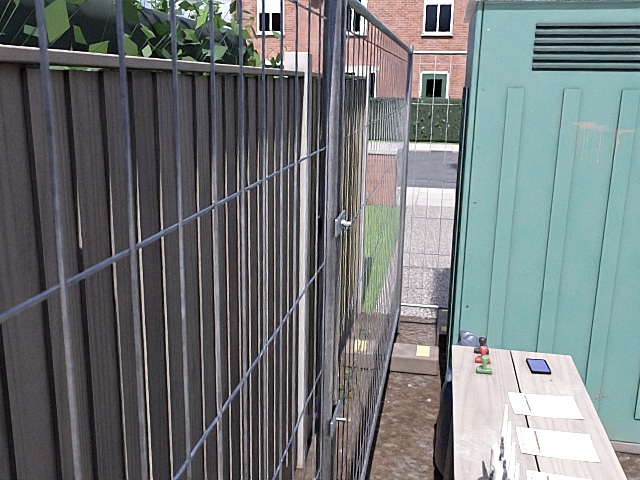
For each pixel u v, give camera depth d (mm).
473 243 3126
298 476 2988
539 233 3057
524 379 2310
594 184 2961
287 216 2535
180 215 624
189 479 693
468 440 1909
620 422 3197
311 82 2702
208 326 1712
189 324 1571
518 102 2928
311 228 3002
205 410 1719
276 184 2317
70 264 1053
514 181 3011
